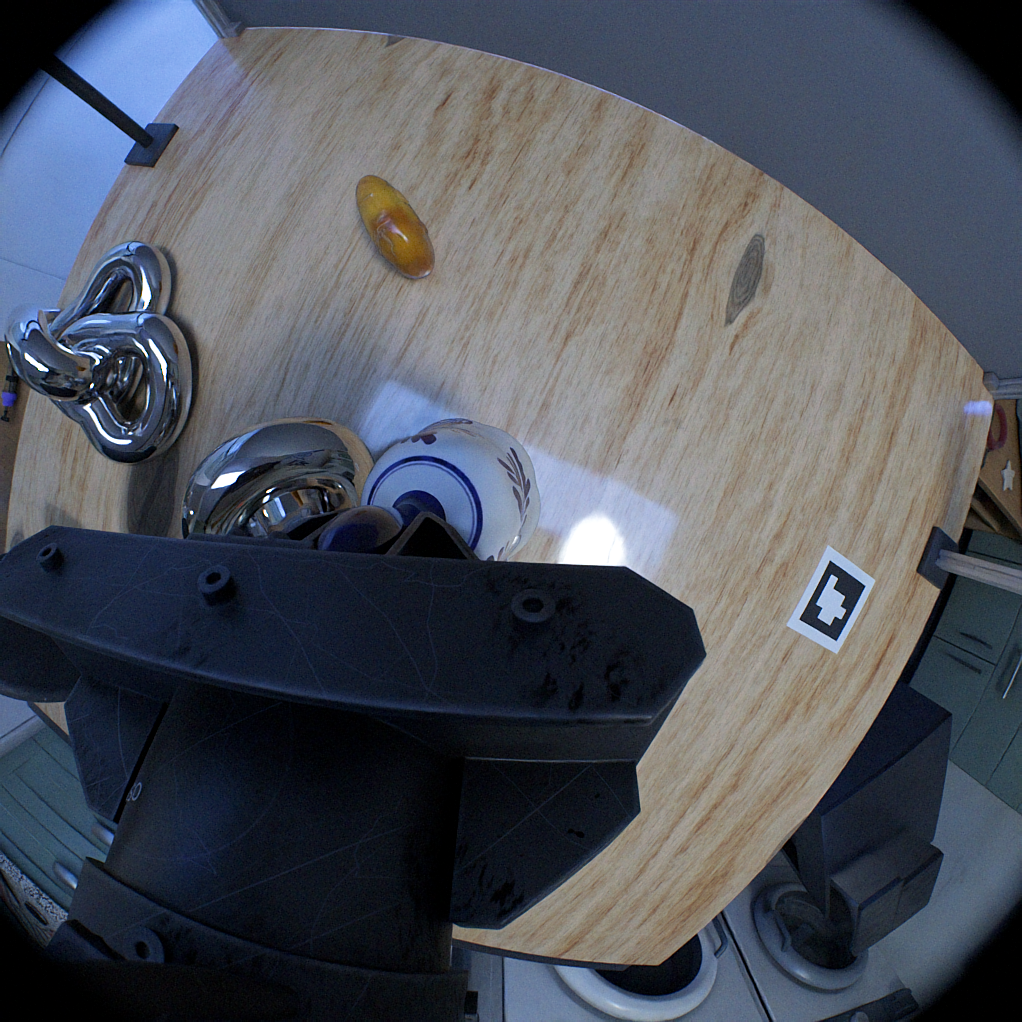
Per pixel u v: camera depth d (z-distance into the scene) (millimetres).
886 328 369
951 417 382
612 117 339
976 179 174
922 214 257
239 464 197
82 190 381
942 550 387
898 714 737
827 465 387
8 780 522
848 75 177
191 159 330
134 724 61
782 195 351
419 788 57
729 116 296
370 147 340
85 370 261
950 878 743
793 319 368
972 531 1176
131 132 275
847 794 649
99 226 333
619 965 483
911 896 513
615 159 347
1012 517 725
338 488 243
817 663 414
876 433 384
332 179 343
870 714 427
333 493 246
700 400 377
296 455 212
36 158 263
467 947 467
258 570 52
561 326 368
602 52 281
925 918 723
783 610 404
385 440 377
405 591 51
